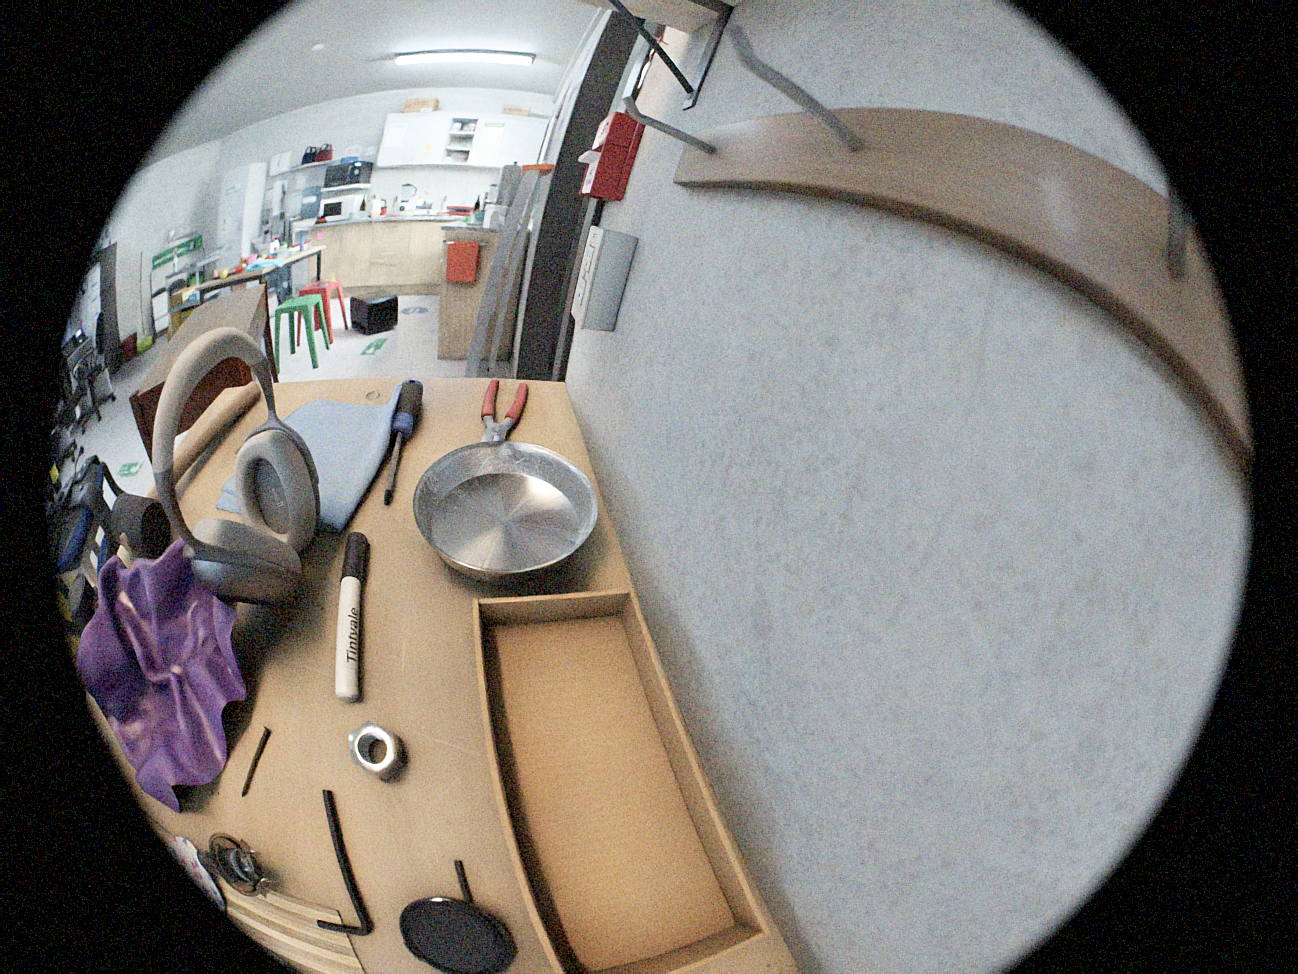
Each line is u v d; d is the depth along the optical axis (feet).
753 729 0.616
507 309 6.976
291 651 0.511
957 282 0.284
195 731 0.196
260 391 1.021
